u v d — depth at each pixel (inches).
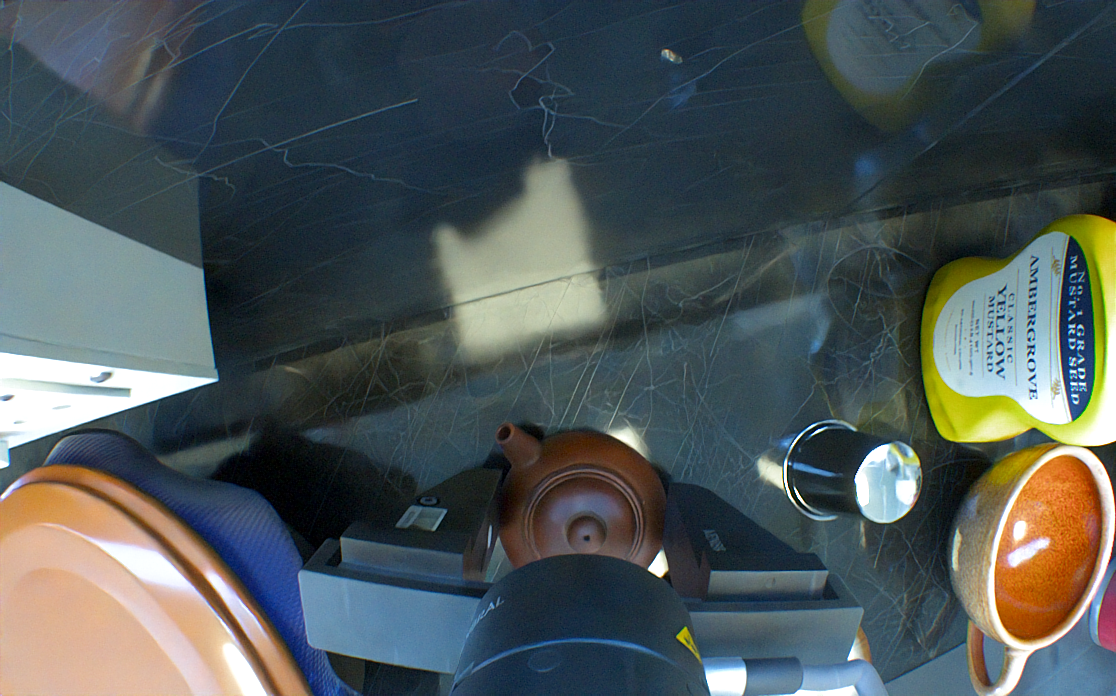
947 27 4.21
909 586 11.37
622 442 9.82
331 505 11.34
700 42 4.21
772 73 4.93
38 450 11.23
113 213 3.96
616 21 3.73
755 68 4.78
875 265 11.92
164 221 4.51
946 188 11.00
